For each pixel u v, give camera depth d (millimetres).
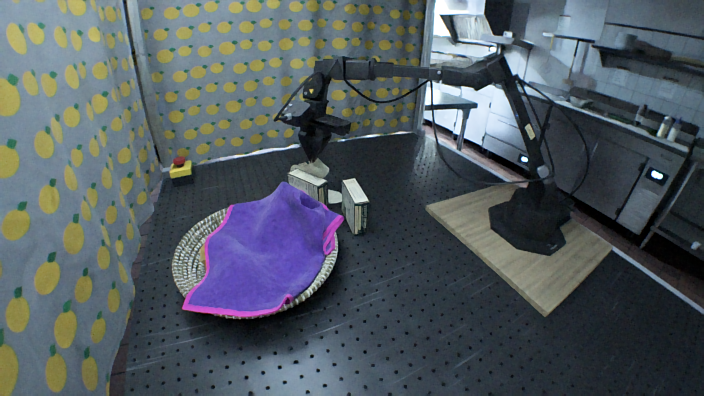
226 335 386
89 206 350
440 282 497
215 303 350
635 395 264
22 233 198
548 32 2579
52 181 255
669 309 382
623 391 274
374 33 959
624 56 1909
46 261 228
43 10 241
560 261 512
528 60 2819
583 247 548
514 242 557
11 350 149
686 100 1537
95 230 345
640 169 1573
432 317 430
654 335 341
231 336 386
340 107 1056
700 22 1263
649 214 1560
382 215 680
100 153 417
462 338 392
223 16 713
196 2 665
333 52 936
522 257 528
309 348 380
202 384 313
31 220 212
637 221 1655
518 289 462
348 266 531
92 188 383
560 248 548
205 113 857
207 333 384
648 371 289
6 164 182
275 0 748
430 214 684
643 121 1636
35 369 168
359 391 325
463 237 588
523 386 313
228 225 528
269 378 334
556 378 314
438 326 414
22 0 203
